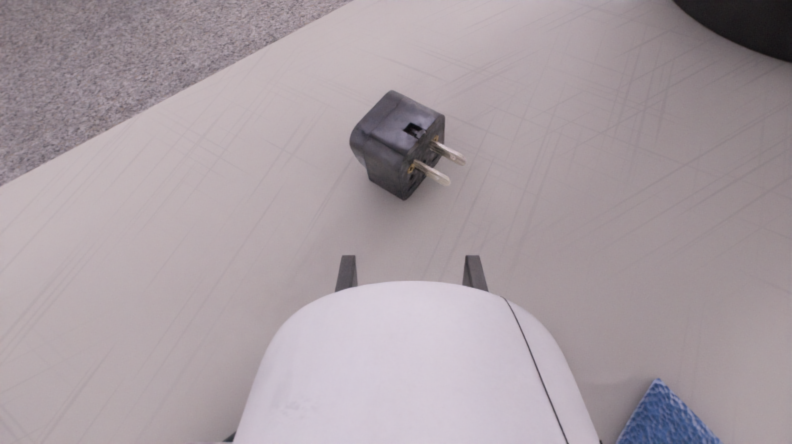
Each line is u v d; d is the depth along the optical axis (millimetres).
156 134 263
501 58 268
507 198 219
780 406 164
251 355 191
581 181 220
